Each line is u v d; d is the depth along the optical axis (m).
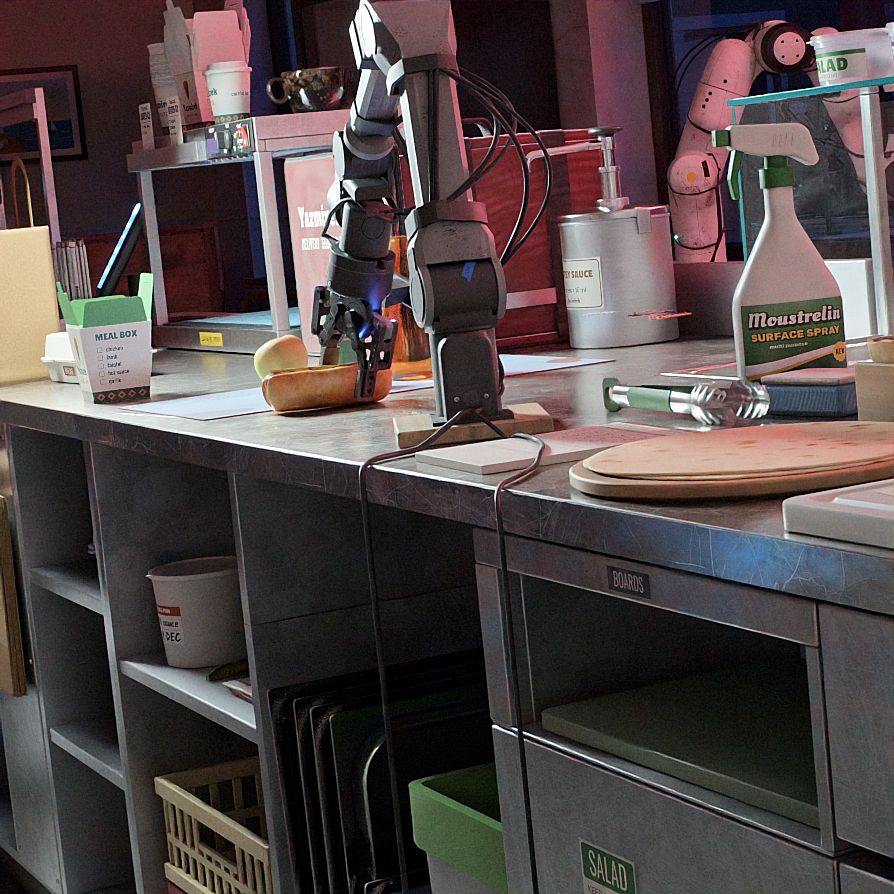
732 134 2.056
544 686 1.807
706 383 2.374
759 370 2.070
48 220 4.599
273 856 2.381
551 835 1.755
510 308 3.109
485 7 6.684
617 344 2.969
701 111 4.649
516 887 1.829
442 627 2.444
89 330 2.889
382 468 1.930
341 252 2.455
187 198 9.753
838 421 1.929
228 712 2.473
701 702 1.753
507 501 1.714
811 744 1.597
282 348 2.770
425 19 2.136
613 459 1.688
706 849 1.536
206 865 2.681
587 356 2.877
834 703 1.367
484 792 2.090
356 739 2.214
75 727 3.221
